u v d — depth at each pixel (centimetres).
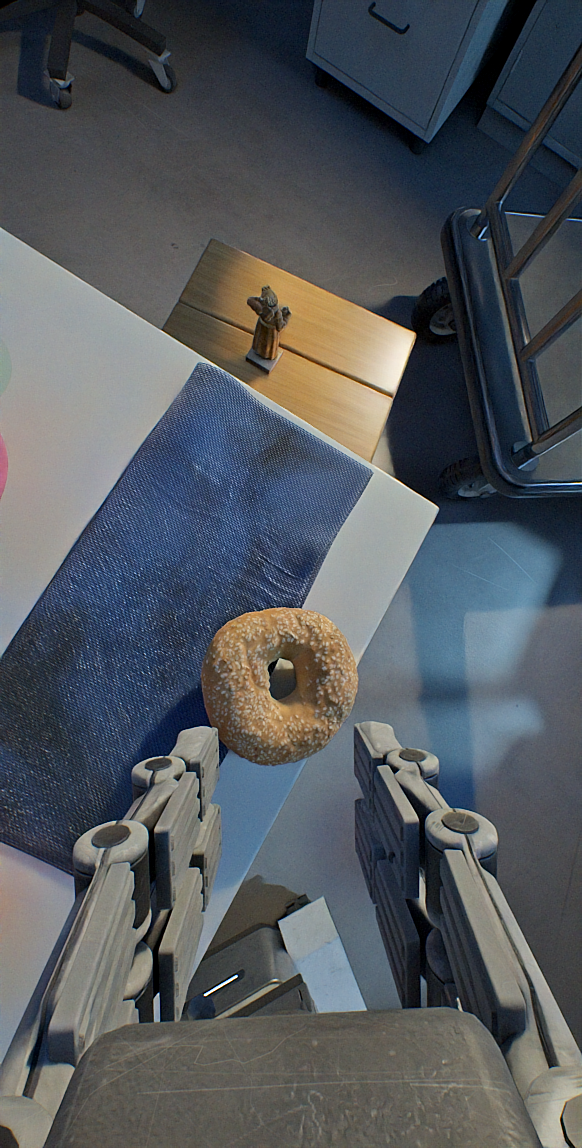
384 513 30.6
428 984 10.0
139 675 25.7
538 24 116.3
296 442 30.1
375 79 123.6
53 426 27.6
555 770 108.1
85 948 6.9
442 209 134.1
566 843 105.3
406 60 117.1
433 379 122.3
